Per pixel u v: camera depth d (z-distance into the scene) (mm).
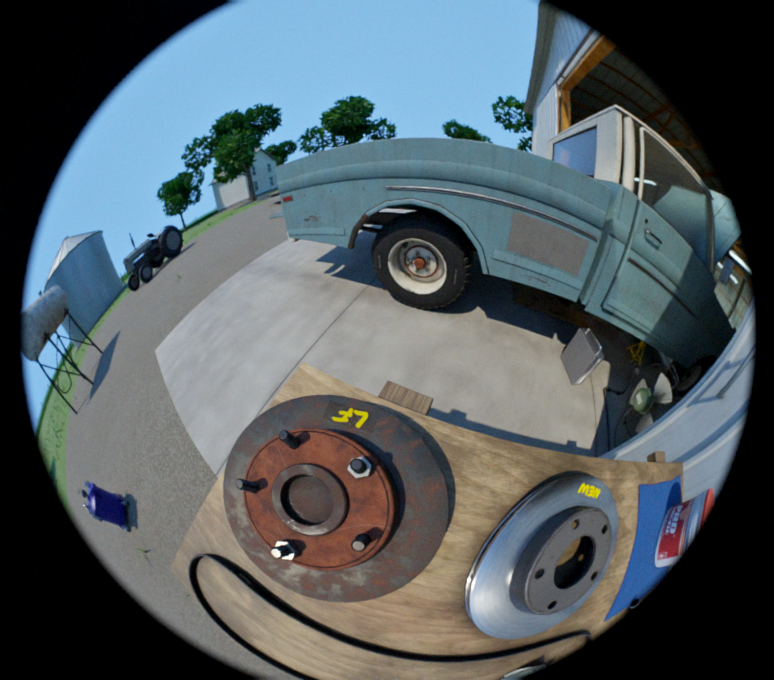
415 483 196
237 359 1315
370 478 178
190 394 1056
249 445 218
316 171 1031
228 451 828
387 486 172
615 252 549
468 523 181
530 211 724
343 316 1605
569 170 460
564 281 844
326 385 350
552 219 682
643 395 498
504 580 86
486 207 834
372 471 184
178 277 2797
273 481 166
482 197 803
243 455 205
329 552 115
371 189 1020
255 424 242
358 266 2166
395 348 1371
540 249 824
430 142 702
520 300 1719
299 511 148
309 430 215
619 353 1174
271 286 2005
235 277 2298
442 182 843
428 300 1506
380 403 326
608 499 108
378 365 1281
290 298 1816
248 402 1076
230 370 1242
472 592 84
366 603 92
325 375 364
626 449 367
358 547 106
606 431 738
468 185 796
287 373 1241
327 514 150
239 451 208
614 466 159
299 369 373
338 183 1057
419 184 899
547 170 532
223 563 84
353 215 1191
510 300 1723
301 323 1567
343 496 158
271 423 246
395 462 216
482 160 668
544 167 530
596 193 439
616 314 709
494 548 130
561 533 98
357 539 113
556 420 910
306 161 990
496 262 1010
